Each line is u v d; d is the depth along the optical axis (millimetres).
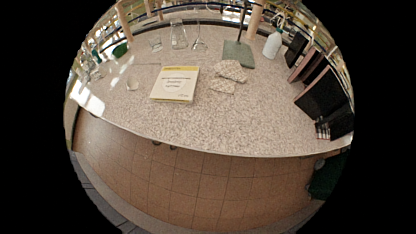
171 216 681
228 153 217
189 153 1024
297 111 266
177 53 358
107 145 952
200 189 868
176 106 259
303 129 240
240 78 280
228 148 221
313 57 165
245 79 283
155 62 337
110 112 246
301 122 250
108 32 1328
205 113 254
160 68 320
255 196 815
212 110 257
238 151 218
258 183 884
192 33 451
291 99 285
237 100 271
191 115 250
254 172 942
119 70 337
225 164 986
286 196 748
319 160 820
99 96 276
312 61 189
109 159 871
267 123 247
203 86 287
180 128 237
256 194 825
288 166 937
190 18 642
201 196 833
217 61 336
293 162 952
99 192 372
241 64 318
